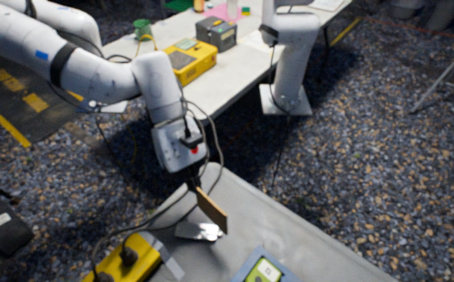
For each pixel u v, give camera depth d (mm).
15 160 1726
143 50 1256
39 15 656
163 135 511
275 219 649
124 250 512
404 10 3191
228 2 1434
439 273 1256
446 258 1300
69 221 1432
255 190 707
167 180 1608
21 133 1885
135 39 1336
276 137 1873
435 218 1448
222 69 1136
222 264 575
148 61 473
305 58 811
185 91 1024
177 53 1083
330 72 2458
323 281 553
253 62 1177
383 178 1625
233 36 1236
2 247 1279
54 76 418
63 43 420
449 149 1788
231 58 1202
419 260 1286
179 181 1603
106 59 498
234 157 1729
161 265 574
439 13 2922
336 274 563
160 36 1361
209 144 1824
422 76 2396
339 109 2082
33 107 2088
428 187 1577
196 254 590
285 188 1570
